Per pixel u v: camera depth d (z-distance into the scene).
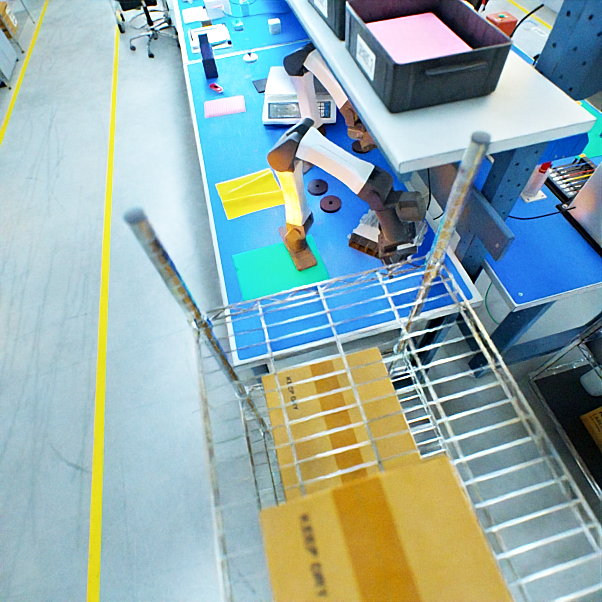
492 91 0.670
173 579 1.528
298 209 1.072
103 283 2.402
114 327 2.216
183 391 1.971
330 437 0.744
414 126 0.644
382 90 0.663
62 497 1.727
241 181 1.472
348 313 1.117
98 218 2.738
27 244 2.646
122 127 3.371
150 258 0.481
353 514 0.354
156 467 1.772
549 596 1.410
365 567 0.331
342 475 0.705
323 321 1.108
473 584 0.319
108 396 1.983
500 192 0.945
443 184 1.135
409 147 0.614
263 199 1.401
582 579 1.430
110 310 2.285
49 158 3.194
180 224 2.642
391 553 0.335
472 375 1.901
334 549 0.340
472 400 1.838
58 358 2.129
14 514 1.701
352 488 0.367
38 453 1.845
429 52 0.687
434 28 0.738
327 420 0.763
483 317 2.081
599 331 1.400
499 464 1.674
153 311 2.259
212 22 2.320
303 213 1.091
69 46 4.405
